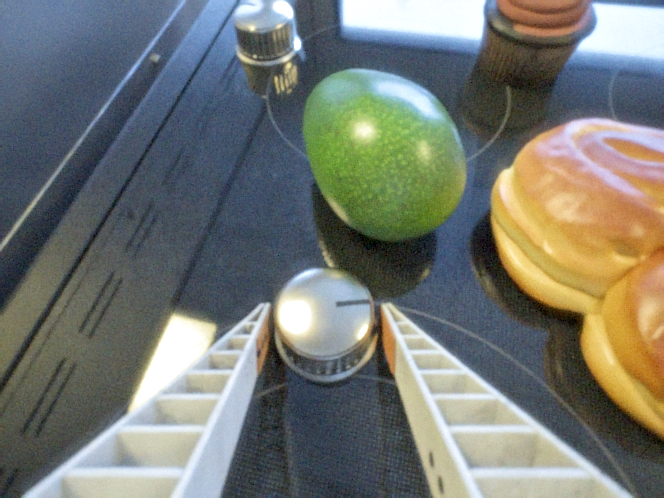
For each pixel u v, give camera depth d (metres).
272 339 0.186
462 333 0.183
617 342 0.150
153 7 0.349
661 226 0.150
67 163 0.290
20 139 0.253
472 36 0.293
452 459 0.079
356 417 0.167
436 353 0.127
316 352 0.154
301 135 0.251
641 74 0.264
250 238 0.215
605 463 0.155
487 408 0.101
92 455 0.081
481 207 0.217
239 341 0.141
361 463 0.159
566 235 0.162
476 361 0.177
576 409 0.165
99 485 0.075
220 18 0.318
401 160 0.156
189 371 0.116
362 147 0.159
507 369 0.174
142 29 0.340
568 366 0.174
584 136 0.182
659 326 0.138
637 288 0.148
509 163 0.232
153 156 0.248
